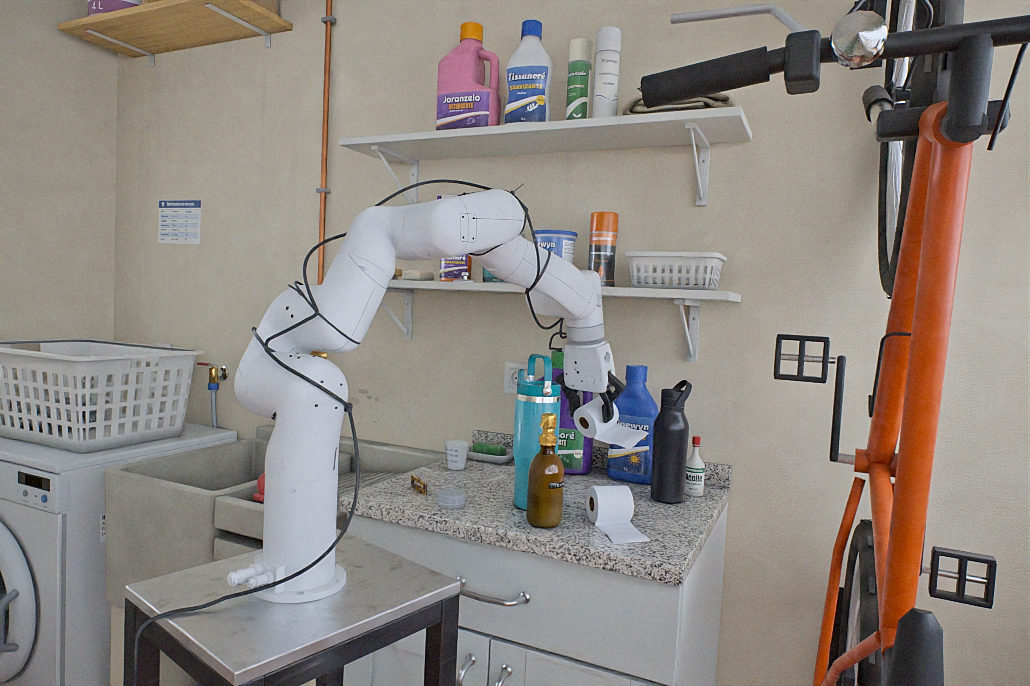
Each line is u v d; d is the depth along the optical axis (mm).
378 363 1954
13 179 2134
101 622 1761
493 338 1788
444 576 964
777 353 1201
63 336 2306
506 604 1140
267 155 2116
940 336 686
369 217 979
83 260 2351
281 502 866
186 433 2054
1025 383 1293
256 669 714
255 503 1439
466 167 1809
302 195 2059
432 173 1856
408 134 1635
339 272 921
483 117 1636
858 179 1406
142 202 2377
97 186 2378
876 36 573
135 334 2414
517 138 1570
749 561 1523
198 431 2091
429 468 1569
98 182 2380
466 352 1825
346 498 1310
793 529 1480
